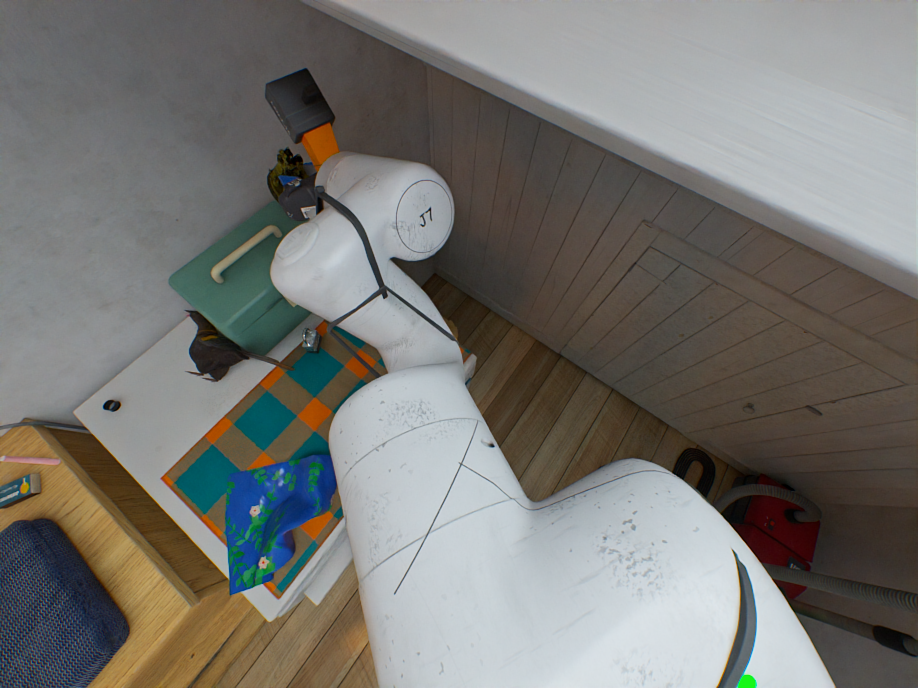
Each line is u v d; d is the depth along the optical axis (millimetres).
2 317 525
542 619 100
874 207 115
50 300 561
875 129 109
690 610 94
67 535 555
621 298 1124
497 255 1386
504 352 1656
